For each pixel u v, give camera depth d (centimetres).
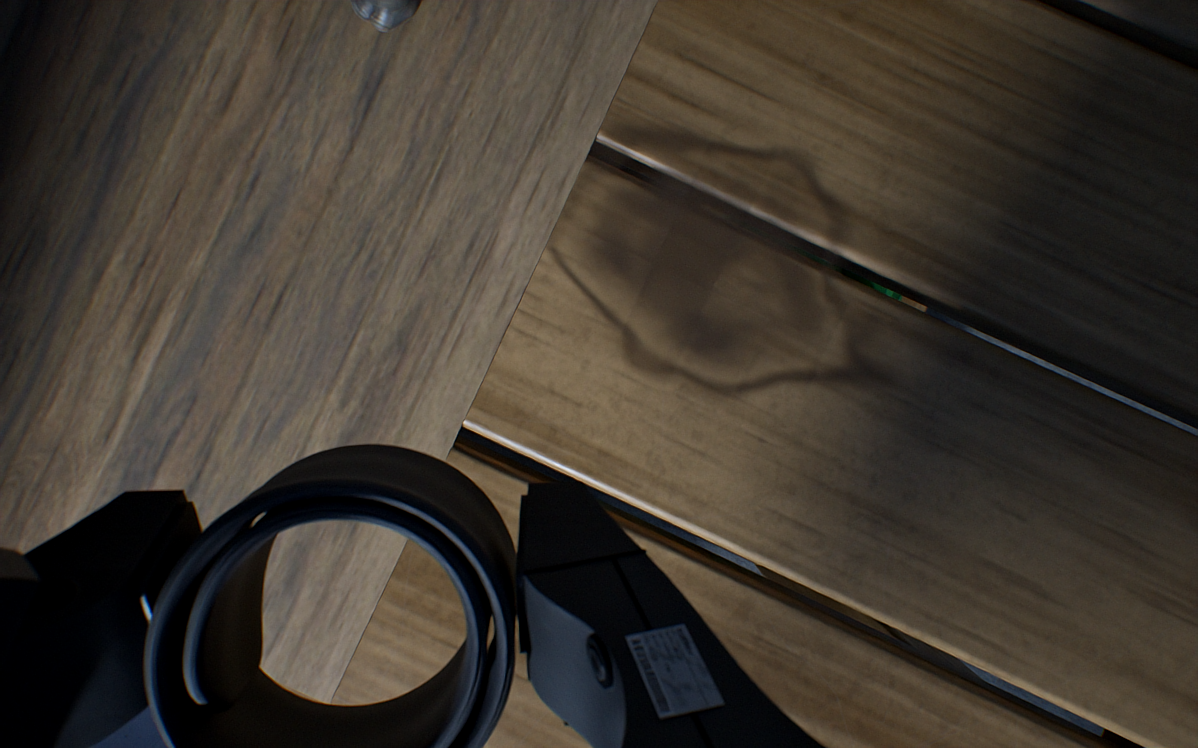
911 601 25.2
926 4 25.0
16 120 24.7
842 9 25.0
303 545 25.0
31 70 24.7
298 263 24.9
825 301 25.1
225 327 24.9
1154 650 25.3
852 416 25.1
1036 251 25.1
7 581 8.0
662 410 25.1
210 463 24.9
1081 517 25.2
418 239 24.9
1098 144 25.1
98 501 24.9
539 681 13.7
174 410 24.9
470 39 24.8
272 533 12.8
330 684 25.1
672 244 25.0
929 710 25.3
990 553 25.2
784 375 25.1
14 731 12.4
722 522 25.2
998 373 25.2
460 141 24.8
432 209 24.9
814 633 25.2
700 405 25.1
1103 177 25.1
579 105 24.8
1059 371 105.5
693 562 25.2
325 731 15.0
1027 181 25.1
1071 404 25.2
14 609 8.2
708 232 25.0
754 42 25.0
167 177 24.8
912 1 25.0
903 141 25.0
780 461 25.2
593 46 24.8
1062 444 25.2
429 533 13.0
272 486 13.5
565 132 24.8
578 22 24.8
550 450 25.1
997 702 25.4
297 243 24.8
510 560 15.4
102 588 12.8
